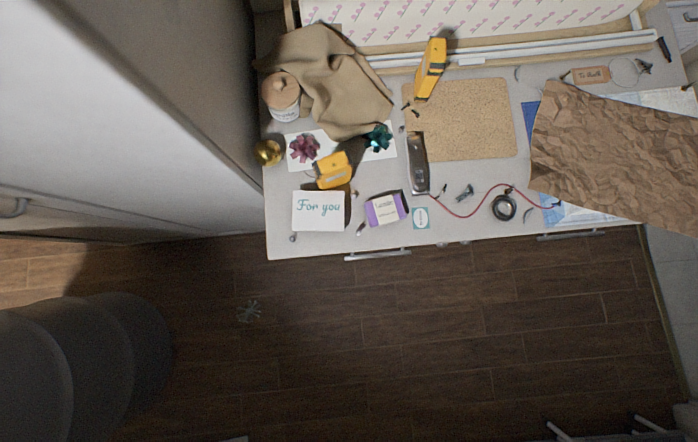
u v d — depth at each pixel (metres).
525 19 0.688
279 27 0.729
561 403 1.453
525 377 1.469
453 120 0.692
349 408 1.442
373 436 1.425
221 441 1.404
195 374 1.460
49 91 0.285
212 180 0.581
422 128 0.689
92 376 1.025
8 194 0.546
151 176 0.546
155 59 0.317
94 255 1.542
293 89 0.614
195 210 0.876
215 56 0.499
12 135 0.359
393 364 1.474
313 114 0.674
